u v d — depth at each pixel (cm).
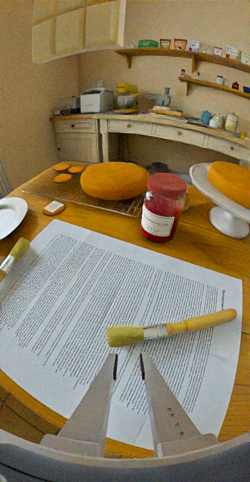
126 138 186.4
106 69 133.7
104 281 25.8
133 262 28.6
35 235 32.4
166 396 6.9
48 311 21.7
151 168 184.4
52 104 141.3
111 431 11.0
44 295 23.4
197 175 32.6
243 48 61.4
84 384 15.2
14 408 47.0
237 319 21.0
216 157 167.4
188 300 23.7
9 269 24.9
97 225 35.0
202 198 44.9
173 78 121.7
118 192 37.1
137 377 16.2
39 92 117.0
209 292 24.6
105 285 25.3
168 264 28.5
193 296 24.2
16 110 106.8
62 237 32.2
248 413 10.4
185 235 33.7
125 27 84.1
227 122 125.1
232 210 23.4
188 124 105.9
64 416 11.8
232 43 62.8
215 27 54.9
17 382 13.8
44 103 131.1
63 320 21.0
